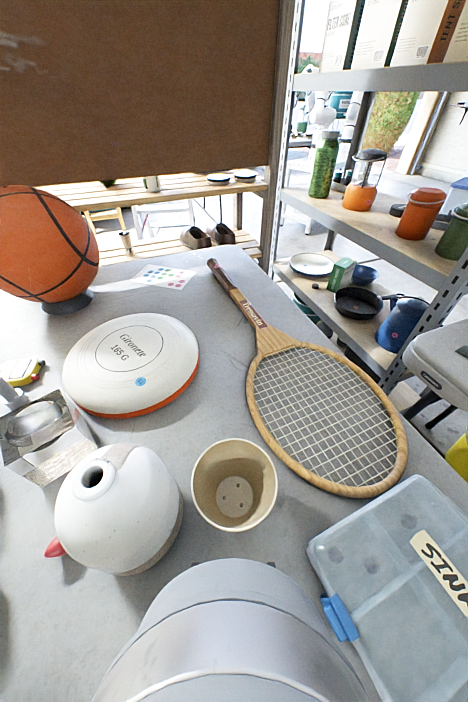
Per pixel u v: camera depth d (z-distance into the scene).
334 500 0.341
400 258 0.713
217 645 0.054
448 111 4.140
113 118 0.632
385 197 1.063
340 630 0.226
